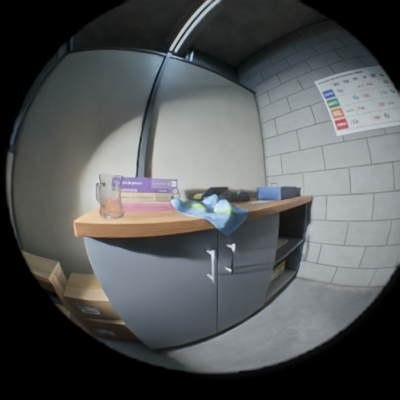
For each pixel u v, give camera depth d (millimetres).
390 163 291
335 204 685
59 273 186
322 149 787
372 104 326
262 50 1125
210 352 176
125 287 199
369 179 459
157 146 716
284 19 451
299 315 347
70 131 411
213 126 950
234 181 1013
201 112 901
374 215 392
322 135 775
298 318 323
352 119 528
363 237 431
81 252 393
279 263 789
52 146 337
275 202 620
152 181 398
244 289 413
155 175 701
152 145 700
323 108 725
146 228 245
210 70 988
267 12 415
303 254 829
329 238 675
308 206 876
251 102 1274
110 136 563
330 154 732
